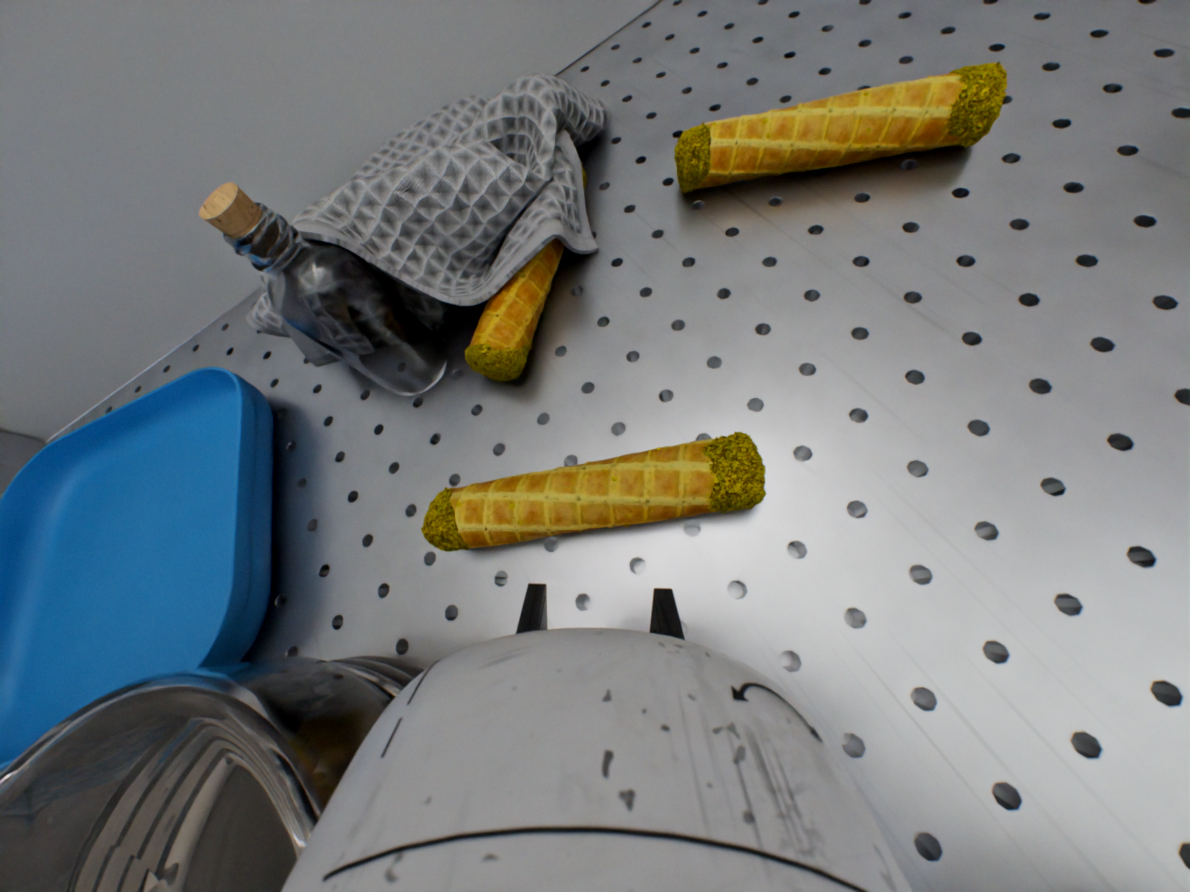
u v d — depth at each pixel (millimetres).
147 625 205
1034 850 105
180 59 194
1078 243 153
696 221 204
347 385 229
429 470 195
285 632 185
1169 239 145
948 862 108
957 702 118
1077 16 186
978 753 114
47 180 201
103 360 270
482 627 162
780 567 142
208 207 128
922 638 125
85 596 224
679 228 205
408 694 59
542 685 51
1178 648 110
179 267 253
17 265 218
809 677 129
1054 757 110
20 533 238
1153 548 119
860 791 117
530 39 256
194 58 196
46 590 233
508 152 214
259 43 203
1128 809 103
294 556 198
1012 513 130
